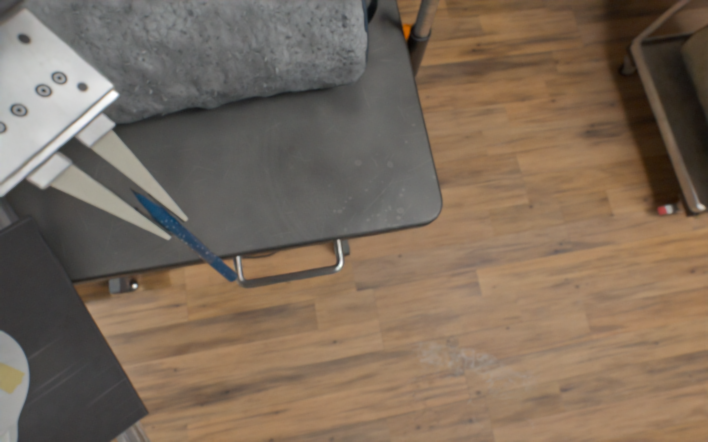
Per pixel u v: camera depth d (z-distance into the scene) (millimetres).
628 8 1605
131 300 1229
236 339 1223
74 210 534
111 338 1200
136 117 494
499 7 1567
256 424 1172
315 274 545
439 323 1273
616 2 1609
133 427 464
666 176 1445
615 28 1580
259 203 553
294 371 1213
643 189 1427
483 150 1421
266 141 574
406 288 1292
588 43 1555
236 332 1227
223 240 538
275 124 581
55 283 487
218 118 578
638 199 1417
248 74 464
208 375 1194
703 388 1281
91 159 552
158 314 1224
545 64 1521
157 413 1162
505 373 1251
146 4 404
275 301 1256
